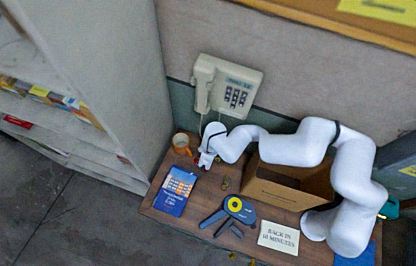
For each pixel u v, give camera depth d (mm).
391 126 652
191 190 1022
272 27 513
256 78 618
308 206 872
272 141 626
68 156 1482
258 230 970
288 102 712
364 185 510
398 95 555
